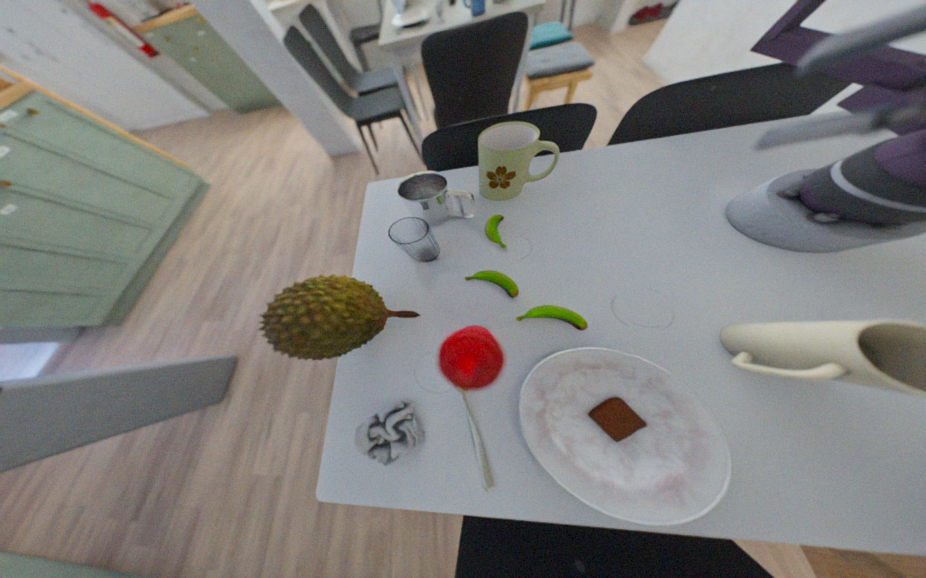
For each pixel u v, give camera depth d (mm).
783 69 334
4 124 1084
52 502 962
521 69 995
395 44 867
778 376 173
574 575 237
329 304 203
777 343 191
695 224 305
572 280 299
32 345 1438
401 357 291
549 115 389
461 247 355
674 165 357
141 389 796
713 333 244
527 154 286
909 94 204
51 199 1181
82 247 1256
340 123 1589
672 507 180
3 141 1079
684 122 415
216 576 756
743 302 252
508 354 270
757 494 186
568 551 259
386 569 693
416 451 241
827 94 359
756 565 229
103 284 1310
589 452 212
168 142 2646
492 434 236
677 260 287
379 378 283
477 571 235
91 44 2088
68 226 1224
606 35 2006
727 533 180
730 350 229
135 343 1295
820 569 267
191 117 2846
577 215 345
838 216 227
